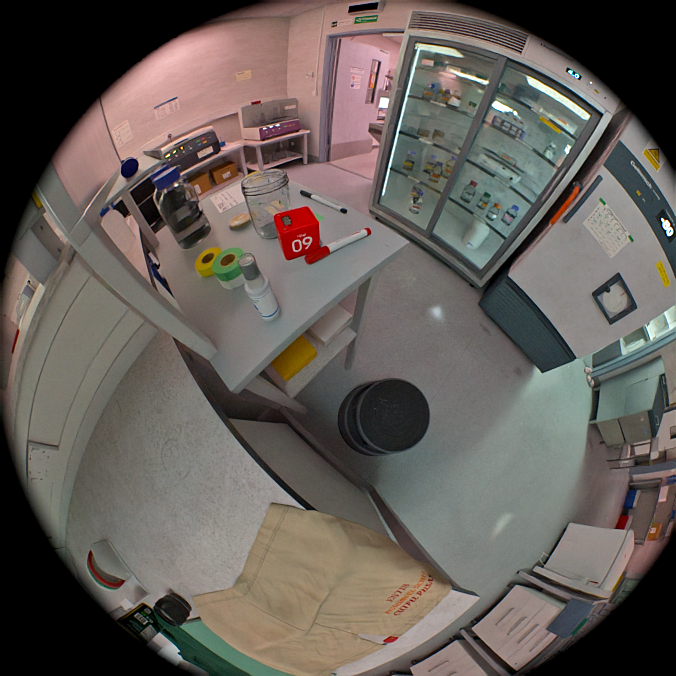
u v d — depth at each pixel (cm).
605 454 113.6
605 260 45.6
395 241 36.5
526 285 97.4
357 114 166.1
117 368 19.1
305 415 108.0
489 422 117.4
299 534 18.2
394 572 16.9
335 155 217.4
